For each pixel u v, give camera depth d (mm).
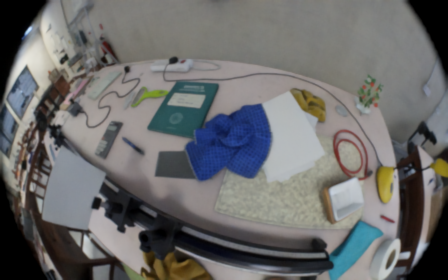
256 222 284
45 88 1611
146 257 213
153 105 491
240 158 320
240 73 563
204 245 201
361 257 169
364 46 574
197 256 203
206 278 201
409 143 588
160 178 346
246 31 924
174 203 312
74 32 867
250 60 1161
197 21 924
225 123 368
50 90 1083
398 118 802
